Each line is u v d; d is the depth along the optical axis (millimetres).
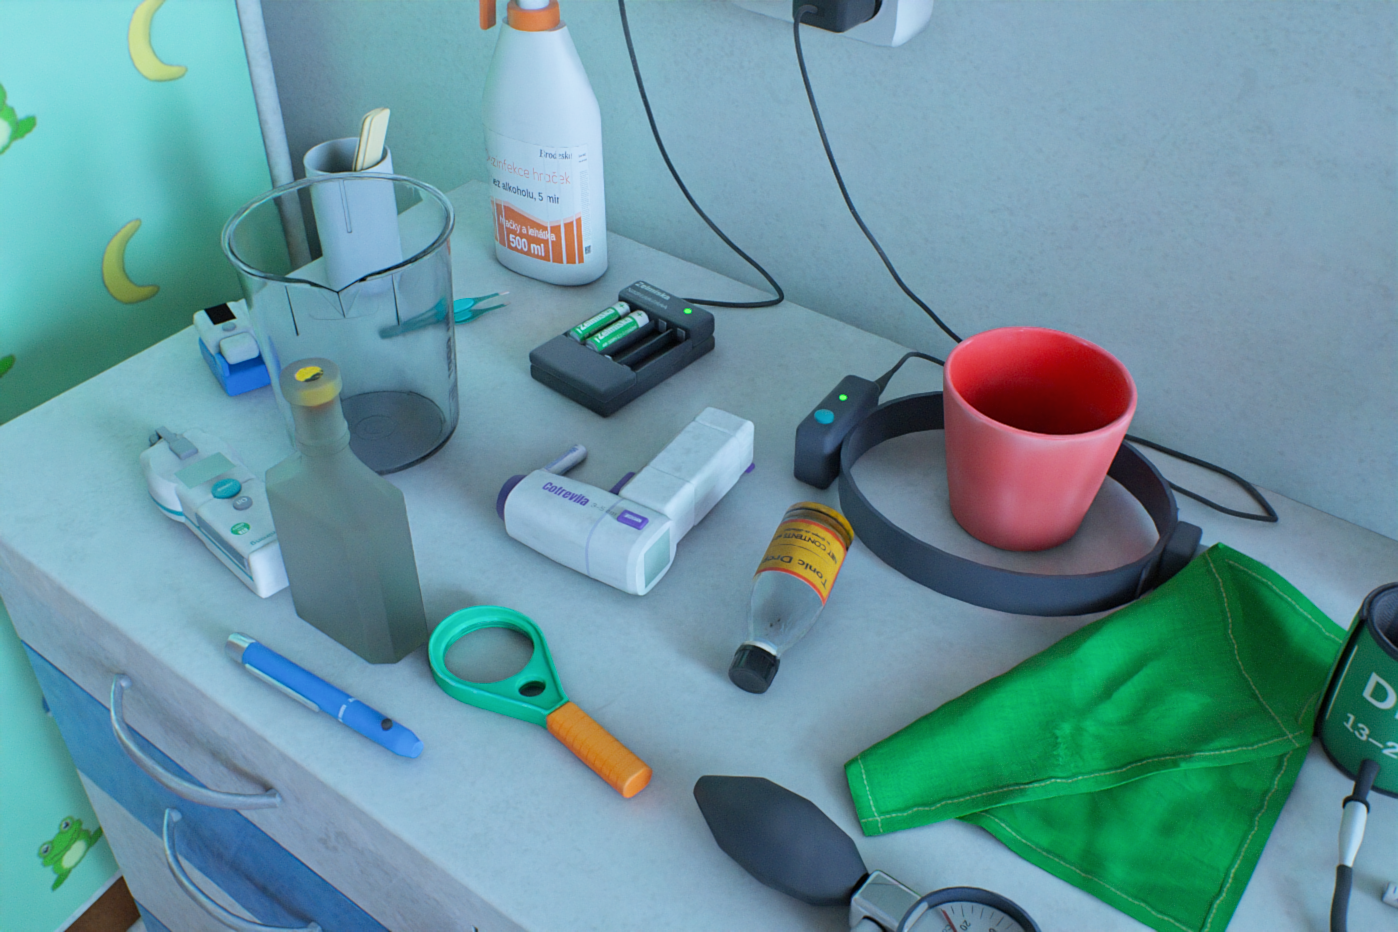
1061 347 808
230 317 931
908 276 980
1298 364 830
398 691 718
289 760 690
